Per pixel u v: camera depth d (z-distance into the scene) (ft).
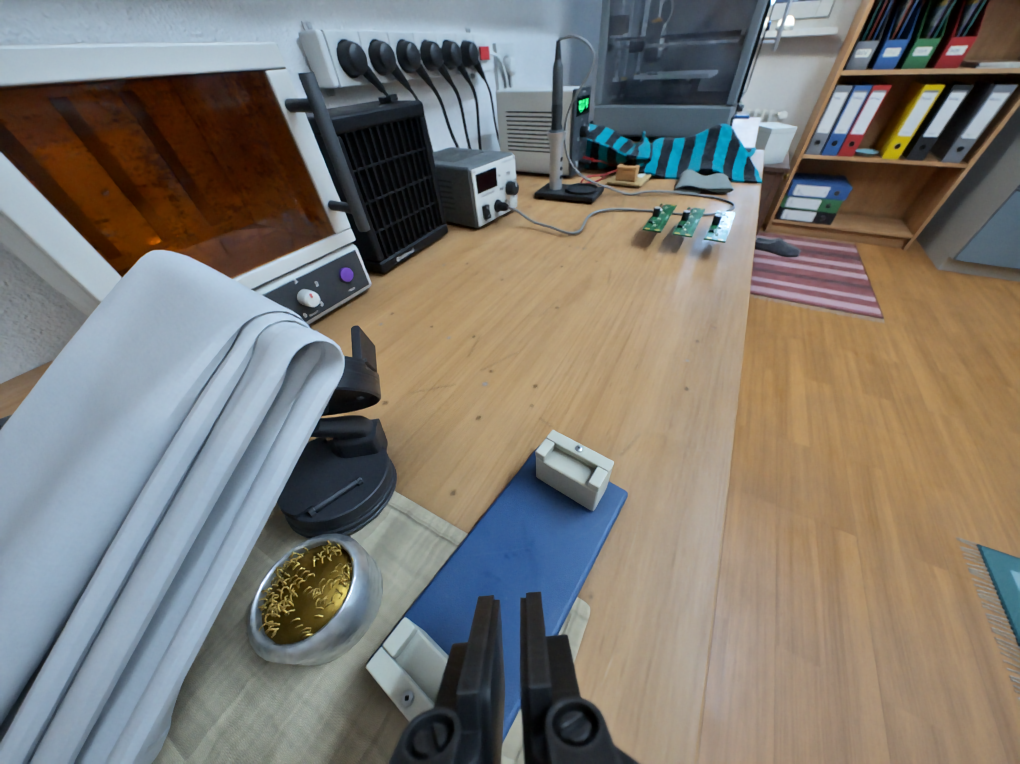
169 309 0.405
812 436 3.676
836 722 2.123
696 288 1.286
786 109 7.016
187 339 0.357
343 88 1.675
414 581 0.596
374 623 0.553
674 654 0.513
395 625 0.550
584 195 2.040
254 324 0.344
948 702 2.162
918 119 5.663
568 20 3.236
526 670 0.252
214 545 0.364
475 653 0.267
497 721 0.269
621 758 0.205
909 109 5.697
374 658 0.417
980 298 5.443
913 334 4.854
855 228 6.932
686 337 1.072
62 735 0.304
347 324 1.207
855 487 3.238
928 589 2.613
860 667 2.306
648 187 2.247
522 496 0.674
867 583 2.662
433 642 0.469
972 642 2.371
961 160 5.720
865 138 6.701
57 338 1.130
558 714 0.223
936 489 3.187
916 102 5.563
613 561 0.611
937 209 6.192
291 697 0.491
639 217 1.852
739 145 2.329
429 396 0.931
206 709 0.483
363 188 1.256
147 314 0.420
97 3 0.999
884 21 5.453
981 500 3.092
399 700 0.388
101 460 0.314
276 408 0.377
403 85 1.768
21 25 0.906
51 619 0.320
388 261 1.453
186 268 0.438
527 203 2.107
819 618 2.514
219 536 0.365
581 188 2.137
